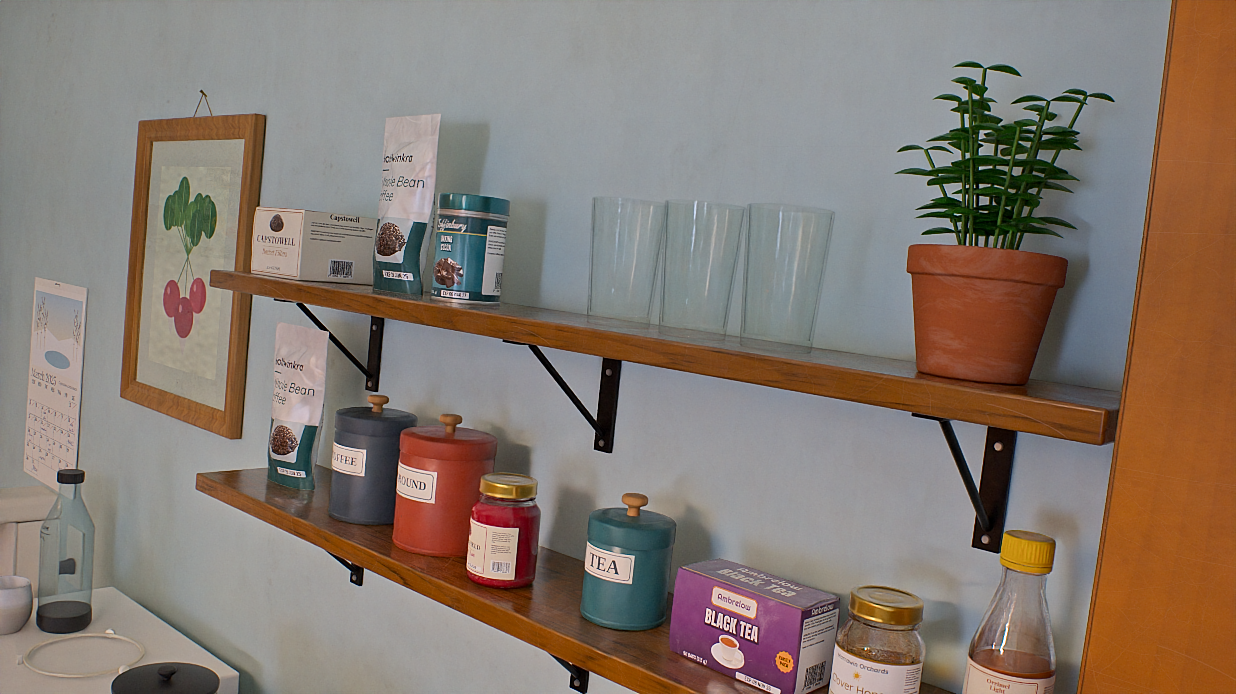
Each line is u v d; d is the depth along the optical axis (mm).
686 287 1076
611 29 1149
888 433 924
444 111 1341
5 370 2433
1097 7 806
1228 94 459
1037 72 838
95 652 1588
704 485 1059
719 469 1046
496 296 1143
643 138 1117
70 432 2143
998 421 667
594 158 1164
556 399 1200
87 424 2099
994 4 862
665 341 852
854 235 948
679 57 1085
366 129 1455
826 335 967
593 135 1166
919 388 704
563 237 1195
